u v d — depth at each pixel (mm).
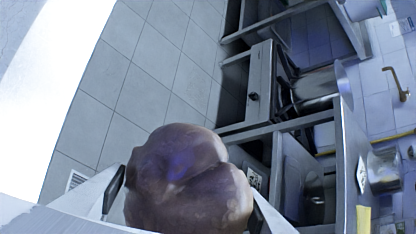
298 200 1567
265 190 1948
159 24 1926
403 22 2089
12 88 333
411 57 1933
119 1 1720
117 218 1394
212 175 122
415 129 1678
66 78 392
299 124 1517
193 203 117
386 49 2114
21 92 341
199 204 116
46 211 52
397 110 1858
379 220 1582
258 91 1893
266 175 1986
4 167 305
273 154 1536
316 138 2199
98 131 1439
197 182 122
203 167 126
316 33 2671
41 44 373
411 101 1807
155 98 1758
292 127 1545
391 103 1911
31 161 332
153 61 1814
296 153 1685
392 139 1798
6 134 316
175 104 1865
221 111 2184
